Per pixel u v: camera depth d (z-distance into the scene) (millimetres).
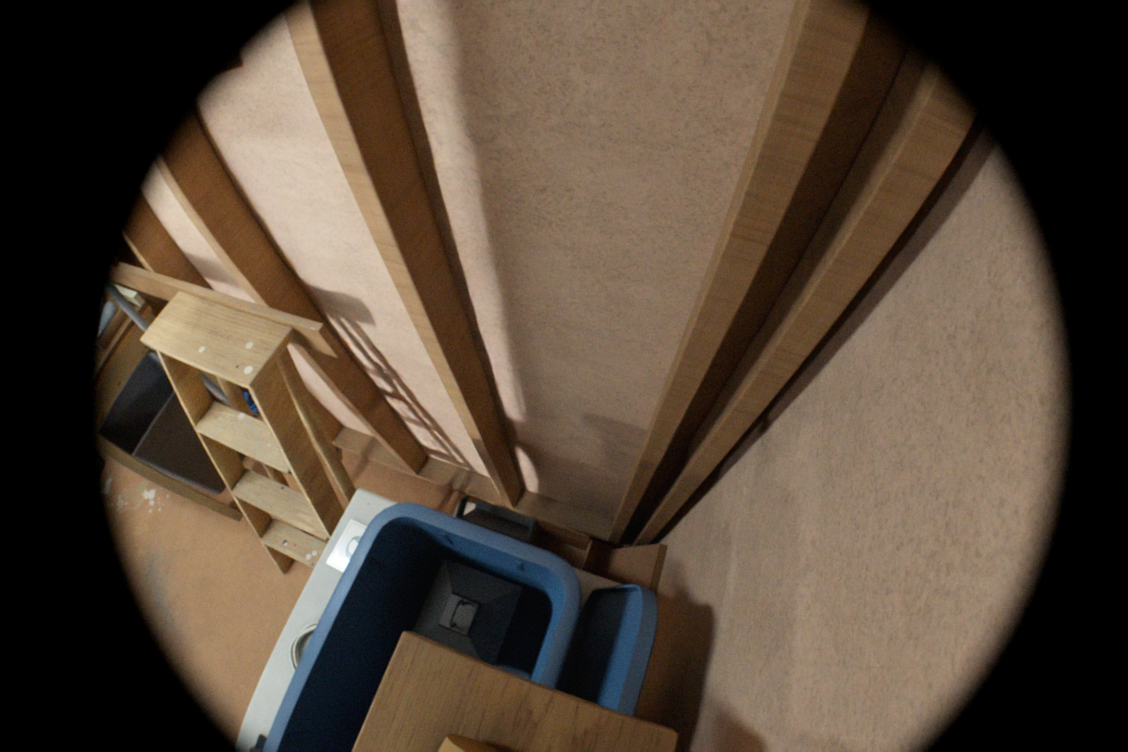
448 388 826
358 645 592
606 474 1201
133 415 1331
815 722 267
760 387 516
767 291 499
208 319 782
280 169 573
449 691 291
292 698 483
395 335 901
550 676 515
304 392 904
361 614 591
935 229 299
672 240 483
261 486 1123
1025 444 173
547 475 1388
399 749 270
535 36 341
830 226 365
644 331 632
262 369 732
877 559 269
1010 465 180
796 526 415
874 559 273
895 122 263
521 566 614
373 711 281
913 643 208
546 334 720
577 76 362
